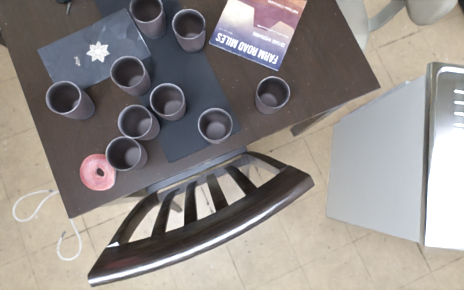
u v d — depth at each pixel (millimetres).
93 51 796
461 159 802
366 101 1609
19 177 1475
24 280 1405
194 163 763
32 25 801
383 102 1083
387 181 983
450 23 1701
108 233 1452
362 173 1168
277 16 829
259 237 1478
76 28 805
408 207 855
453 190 790
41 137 757
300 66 814
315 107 798
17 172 1478
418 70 1648
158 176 754
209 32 819
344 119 1434
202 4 831
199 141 767
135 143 724
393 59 1652
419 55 1662
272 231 1485
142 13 769
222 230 516
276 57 811
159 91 701
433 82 830
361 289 1460
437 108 824
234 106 790
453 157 804
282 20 828
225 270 1448
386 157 1010
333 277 1463
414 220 821
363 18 1056
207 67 798
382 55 1653
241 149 1085
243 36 817
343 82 812
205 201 1494
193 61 799
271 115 790
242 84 800
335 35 833
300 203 1512
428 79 845
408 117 917
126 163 746
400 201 897
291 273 1458
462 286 1482
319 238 1489
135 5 727
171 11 819
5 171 1477
